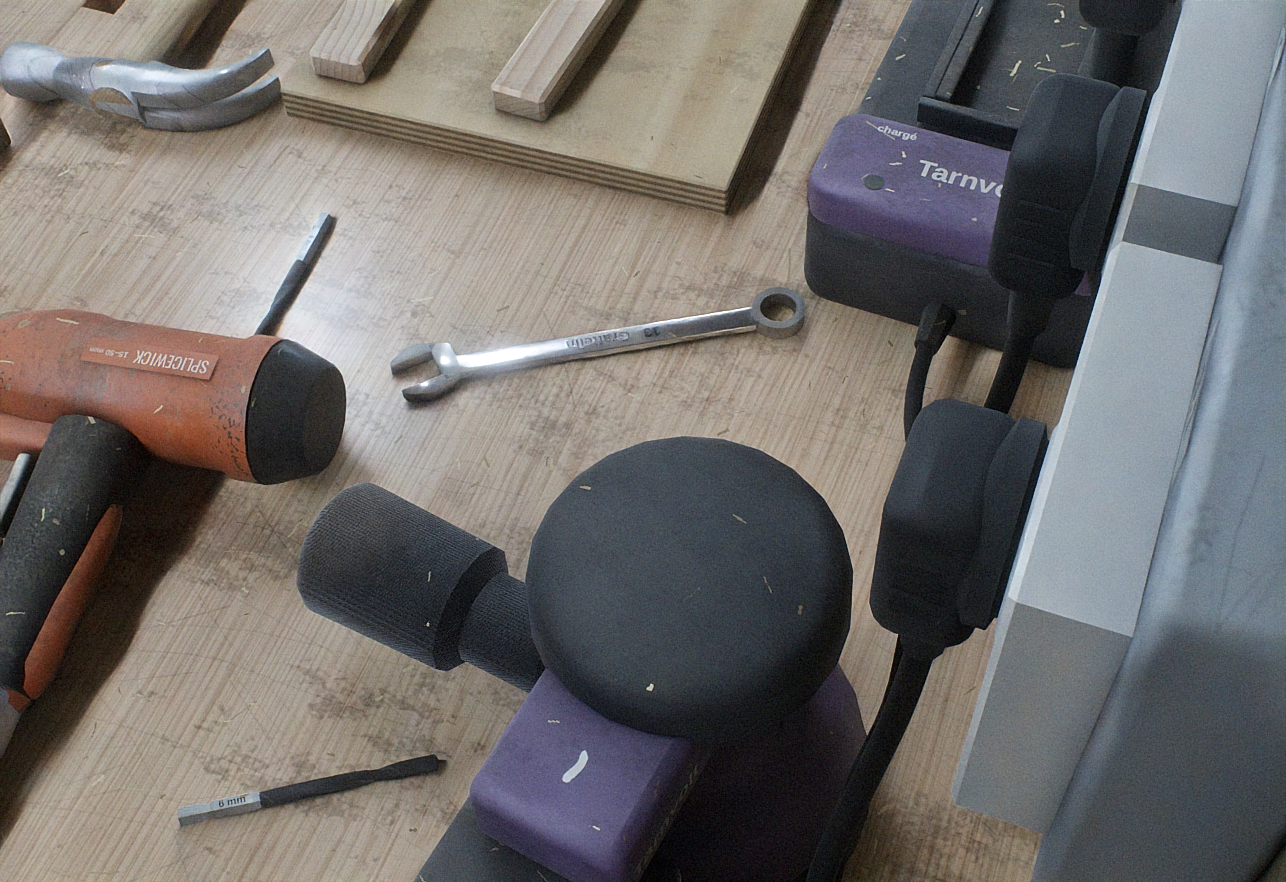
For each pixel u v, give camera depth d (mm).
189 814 570
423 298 711
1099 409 290
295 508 650
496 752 448
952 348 680
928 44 711
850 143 652
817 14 805
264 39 815
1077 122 366
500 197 744
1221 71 338
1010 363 436
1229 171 322
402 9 783
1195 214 321
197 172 763
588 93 754
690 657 440
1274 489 255
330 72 764
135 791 583
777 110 767
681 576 451
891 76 701
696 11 784
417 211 741
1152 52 701
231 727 595
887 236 643
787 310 696
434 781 579
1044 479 283
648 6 788
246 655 612
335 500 574
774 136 757
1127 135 358
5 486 625
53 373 628
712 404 670
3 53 779
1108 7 441
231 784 582
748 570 452
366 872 561
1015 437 313
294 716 597
